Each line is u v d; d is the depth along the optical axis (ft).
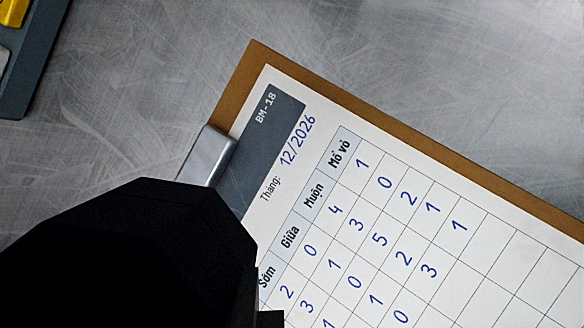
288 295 0.909
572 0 0.767
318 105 0.901
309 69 0.922
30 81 1.136
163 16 1.048
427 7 0.847
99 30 1.109
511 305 0.772
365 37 0.885
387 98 0.866
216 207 0.417
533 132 0.780
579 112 0.758
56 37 1.154
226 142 0.926
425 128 0.840
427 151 0.828
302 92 0.913
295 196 0.911
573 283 0.743
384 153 0.853
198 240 0.348
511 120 0.792
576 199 0.755
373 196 0.857
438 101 0.834
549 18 0.778
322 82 0.901
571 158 0.759
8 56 1.071
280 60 0.934
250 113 0.952
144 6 1.066
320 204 0.892
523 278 0.767
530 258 0.764
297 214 0.908
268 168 0.933
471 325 0.792
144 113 1.057
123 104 1.078
